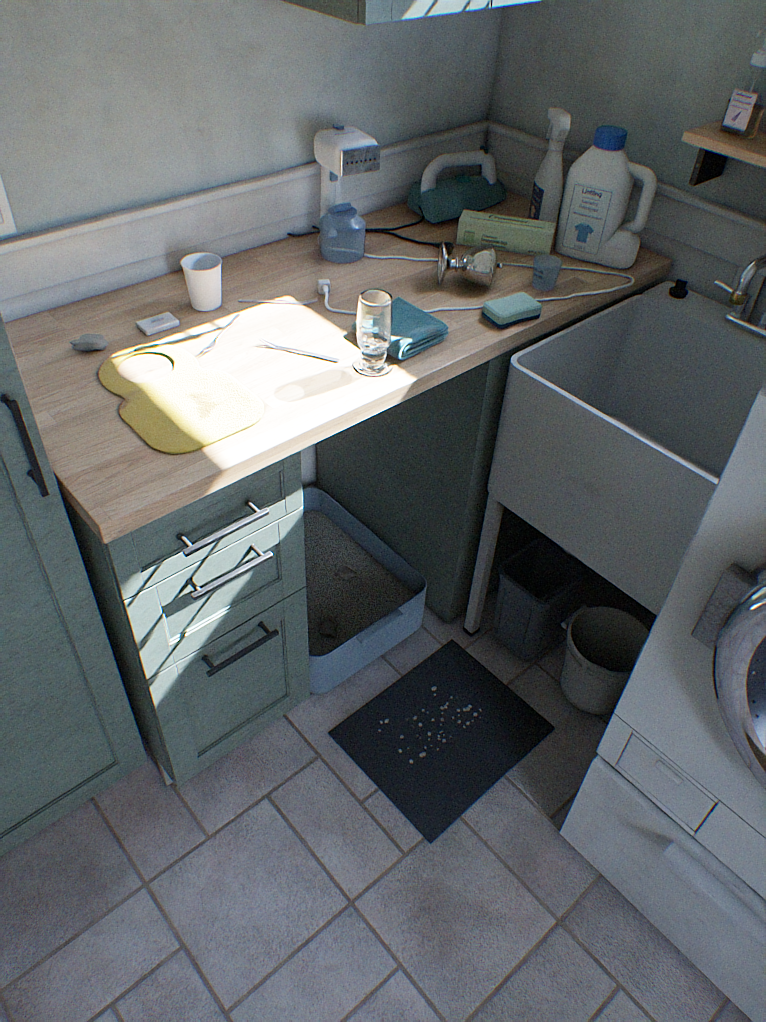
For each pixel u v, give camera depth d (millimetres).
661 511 1391
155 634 1320
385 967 1506
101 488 1139
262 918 1561
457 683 1989
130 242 1544
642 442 1357
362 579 2142
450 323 1542
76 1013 1427
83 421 1255
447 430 1761
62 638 1322
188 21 1399
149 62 1392
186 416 1273
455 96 1919
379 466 2053
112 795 1736
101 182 1452
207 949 1515
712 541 1037
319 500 2311
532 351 1570
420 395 1781
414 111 1858
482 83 1955
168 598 1292
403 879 1630
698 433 1813
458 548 1934
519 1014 1457
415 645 2080
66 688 1397
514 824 1728
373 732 1875
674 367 1786
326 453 2246
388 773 1798
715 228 1691
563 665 2053
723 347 1671
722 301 1762
